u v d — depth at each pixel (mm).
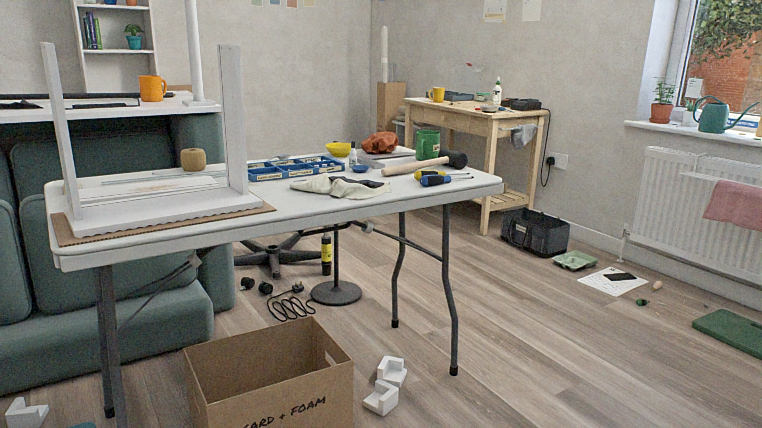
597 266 2850
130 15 3750
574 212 3214
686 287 2629
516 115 3089
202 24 4040
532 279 2677
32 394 1750
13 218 1756
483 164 3826
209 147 2043
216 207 1223
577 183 3163
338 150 1836
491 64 3609
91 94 2068
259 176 1522
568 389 1839
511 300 2457
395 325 2194
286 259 2771
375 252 2966
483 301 2441
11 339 1717
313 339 1799
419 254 2953
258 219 1220
